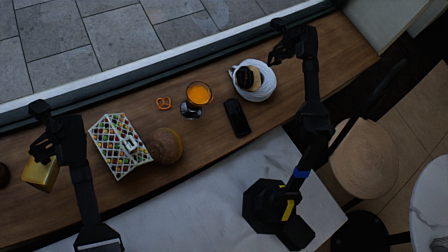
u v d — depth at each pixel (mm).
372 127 1410
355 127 1392
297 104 1279
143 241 882
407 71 2339
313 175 1158
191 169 1018
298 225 969
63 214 819
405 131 1965
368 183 1216
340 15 1692
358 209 1552
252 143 1200
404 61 1149
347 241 1395
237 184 1081
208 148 1081
